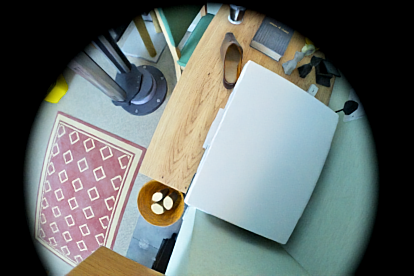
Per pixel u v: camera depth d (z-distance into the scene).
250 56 0.493
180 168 0.544
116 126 1.240
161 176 0.547
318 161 0.355
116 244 1.367
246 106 0.342
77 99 1.206
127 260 0.264
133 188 1.302
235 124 0.347
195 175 0.386
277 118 0.344
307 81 0.500
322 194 0.414
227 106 0.361
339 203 0.340
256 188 0.364
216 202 0.369
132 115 1.229
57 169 1.280
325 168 0.439
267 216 0.372
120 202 1.312
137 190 1.304
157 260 0.889
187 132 0.529
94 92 1.201
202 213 0.486
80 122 1.228
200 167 0.365
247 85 0.336
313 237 0.383
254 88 0.336
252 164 0.358
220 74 0.504
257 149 0.353
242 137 0.351
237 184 0.363
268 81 0.333
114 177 1.286
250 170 0.359
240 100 0.340
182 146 0.535
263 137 0.350
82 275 0.183
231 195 0.366
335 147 0.420
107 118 1.231
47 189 1.305
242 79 0.334
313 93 0.490
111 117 1.231
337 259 0.280
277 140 0.350
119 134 1.248
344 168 0.360
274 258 0.357
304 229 0.431
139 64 1.174
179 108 0.519
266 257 0.344
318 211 0.405
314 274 0.321
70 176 1.287
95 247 1.370
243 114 0.344
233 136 0.350
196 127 0.527
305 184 0.362
